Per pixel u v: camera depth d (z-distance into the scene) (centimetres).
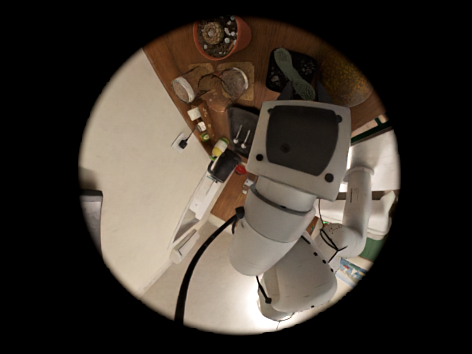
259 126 6.4
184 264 84.0
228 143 43.3
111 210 9.9
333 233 11.6
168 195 43.0
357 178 13.3
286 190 5.2
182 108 23.3
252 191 7.2
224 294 57.8
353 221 10.4
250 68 9.2
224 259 144.7
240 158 57.0
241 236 7.2
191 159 51.0
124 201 15.4
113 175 10.4
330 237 11.7
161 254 50.2
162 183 34.8
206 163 75.1
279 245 5.0
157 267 44.0
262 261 5.6
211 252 149.6
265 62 7.3
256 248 5.8
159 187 33.6
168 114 20.9
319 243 13.8
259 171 6.6
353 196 13.2
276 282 9.1
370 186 9.0
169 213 50.1
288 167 5.2
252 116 21.6
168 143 28.5
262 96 14.7
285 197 5.2
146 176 24.0
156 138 21.9
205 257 125.7
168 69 9.0
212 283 72.1
